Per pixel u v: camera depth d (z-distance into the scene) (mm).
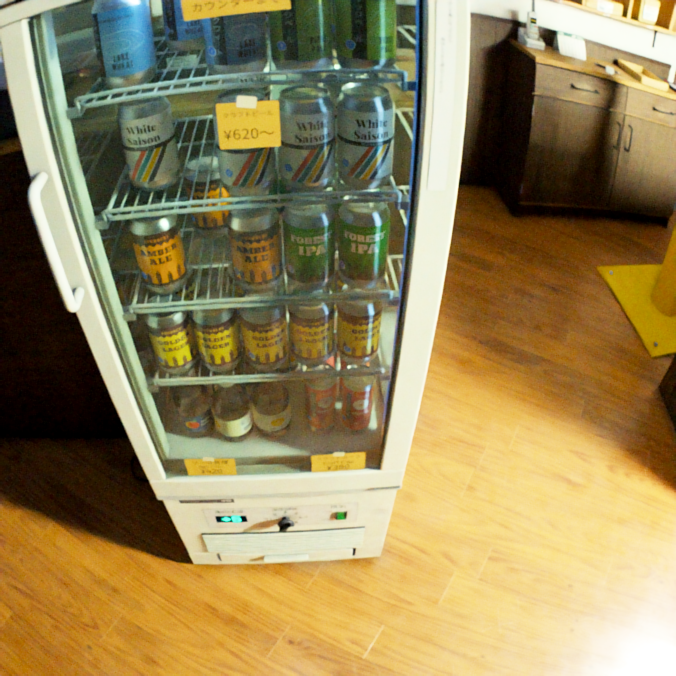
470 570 1240
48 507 1423
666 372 1506
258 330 797
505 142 2220
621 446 1431
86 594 1241
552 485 1378
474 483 1414
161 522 1391
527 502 1353
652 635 980
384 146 604
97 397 1449
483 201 2359
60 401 1461
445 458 1477
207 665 1113
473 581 1218
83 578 1274
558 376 1644
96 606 1219
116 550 1334
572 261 2046
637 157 1952
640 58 1802
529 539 1276
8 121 892
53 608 1206
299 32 495
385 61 523
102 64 528
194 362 870
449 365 1708
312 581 1261
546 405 1570
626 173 2026
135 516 1404
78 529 1376
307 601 1224
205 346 826
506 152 2231
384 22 487
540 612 1123
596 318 1814
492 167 2385
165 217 691
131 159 639
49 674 1065
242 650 1141
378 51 511
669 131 1809
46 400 1458
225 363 850
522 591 1175
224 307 750
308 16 482
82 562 1307
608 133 1890
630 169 2006
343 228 695
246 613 1209
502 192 2360
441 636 1125
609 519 1270
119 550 1334
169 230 699
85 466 1518
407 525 1348
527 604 1147
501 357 1716
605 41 1796
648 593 1073
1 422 1536
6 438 1592
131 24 492
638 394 1558
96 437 1583
